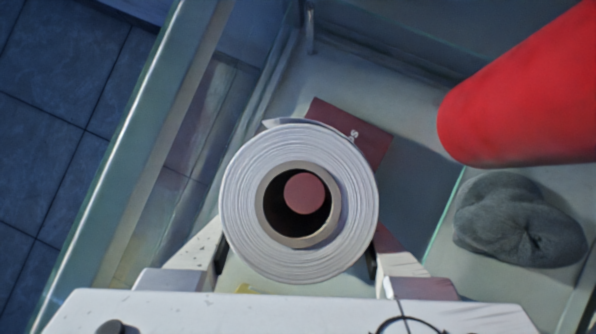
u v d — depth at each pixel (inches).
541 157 4.66
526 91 4.11
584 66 3.22
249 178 4.35
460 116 5.98
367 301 2.95
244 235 4.32
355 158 4.26
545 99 3.82
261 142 4.37
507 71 4.57
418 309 2.88
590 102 3.27
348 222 4.23
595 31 3.10
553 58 3.64
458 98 6.17
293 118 4.40
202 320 2.80
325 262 4.22
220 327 2.74
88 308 2.91
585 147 3.78
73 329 2.73
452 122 6.35
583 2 3.56
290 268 4.25
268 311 2.87
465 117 5.79
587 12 3.30
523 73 4.17
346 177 4.26
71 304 2.94
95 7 40.33
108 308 2.91
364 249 4.19
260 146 4.36
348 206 4.24
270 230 4.28
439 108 7.16
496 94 4.78
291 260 4.26
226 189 4.37
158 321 2.79
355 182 4.25
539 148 4.45
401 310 2.86
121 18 40.08
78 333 2.70
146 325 2.76
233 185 4.37
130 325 2.76
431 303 2.93
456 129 6.23
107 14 41.26
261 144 4.36
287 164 4.30
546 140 4.18
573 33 3.40
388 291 3.61
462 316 2.82
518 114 4.37
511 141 4.83
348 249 4.21
